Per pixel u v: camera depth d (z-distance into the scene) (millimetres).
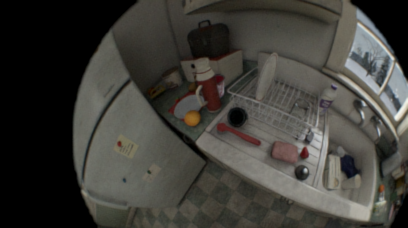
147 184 483
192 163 936
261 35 430
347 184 409
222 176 1219
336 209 247
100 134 136
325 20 141
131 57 357
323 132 441
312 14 145
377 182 232
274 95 576
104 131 159
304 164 373
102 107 122
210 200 1069
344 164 517
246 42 511
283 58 473
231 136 447
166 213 922
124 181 287
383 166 227
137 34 236
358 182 353
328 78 400
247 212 998
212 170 1256
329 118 513
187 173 915
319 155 386
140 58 457
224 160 385
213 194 1107
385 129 237
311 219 866
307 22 233
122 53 232
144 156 431
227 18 382
